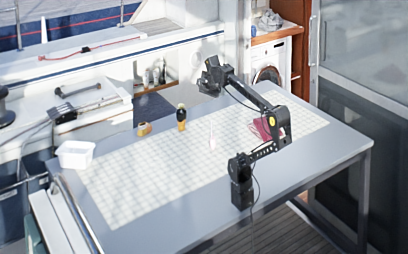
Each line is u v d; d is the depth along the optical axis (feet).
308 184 8.245
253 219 7.514
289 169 8.348
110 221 7.167
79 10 17.415
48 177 8.667
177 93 13.694
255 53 14.698
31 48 12.379
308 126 9.709
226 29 14.290
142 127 9.342
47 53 12.042
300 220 11.761
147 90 13.096
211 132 8.799
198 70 14.035
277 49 15.255
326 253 10.793
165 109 12.037
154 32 13.490
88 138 10.234
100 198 7.657
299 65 15.836
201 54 13.976
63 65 11.530
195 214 7.288
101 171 8.322
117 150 8.920
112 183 8.007
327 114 10.186
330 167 8.513
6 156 9.275
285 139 6.592
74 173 8.288
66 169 8.400
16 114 10.342
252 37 14.620
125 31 13.605
